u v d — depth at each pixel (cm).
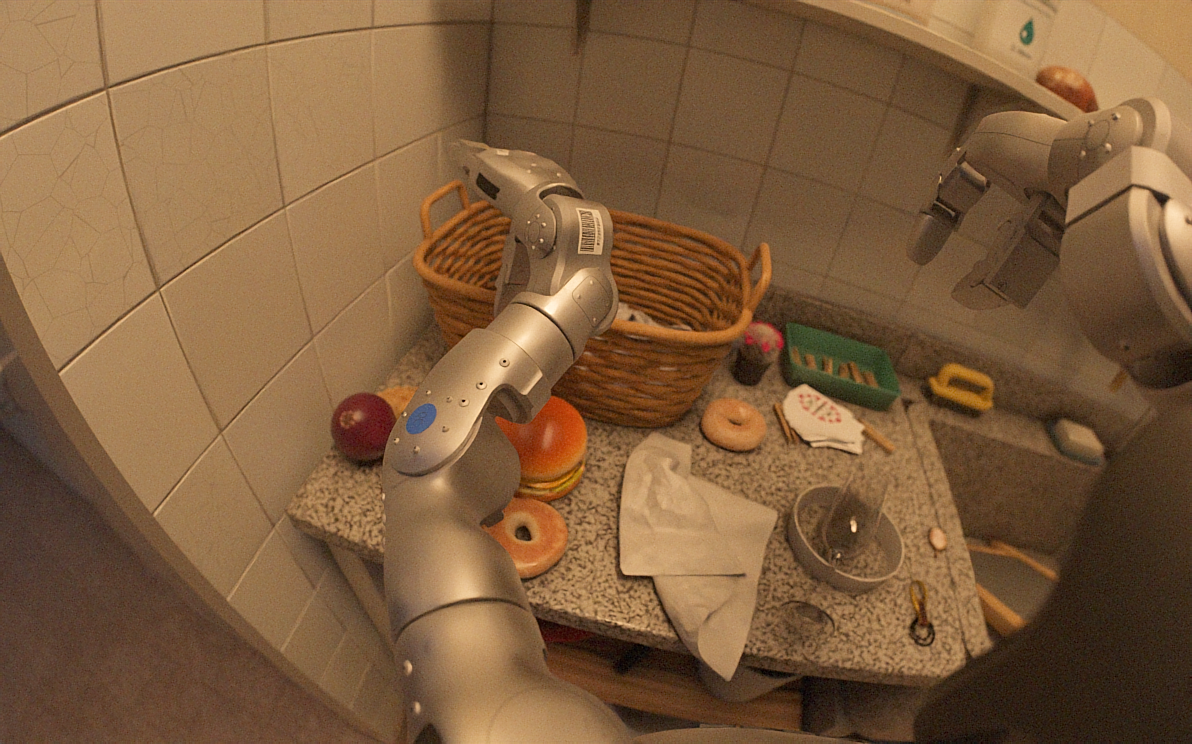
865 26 40.2
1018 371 75.6
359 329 56.1
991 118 19.3
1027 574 68.1
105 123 17.3
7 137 11.0
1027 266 18.9
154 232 24.4
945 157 59.6
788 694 77.9
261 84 28.9
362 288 54.3
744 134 66.1
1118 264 10.0
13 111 10.7
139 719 77.0
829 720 67.0
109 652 85.6
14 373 40.1
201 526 34.9
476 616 18.4
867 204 68.2
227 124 27.4
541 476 48.6
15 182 12.6
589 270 32.9
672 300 74.9
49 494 110.6
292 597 51.0
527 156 39.0
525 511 47.7
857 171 65.4
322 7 31.0
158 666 89.4
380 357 62.9
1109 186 10.5
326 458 51.0
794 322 81.0
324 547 57.4
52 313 17.7
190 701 86.6
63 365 19.3
